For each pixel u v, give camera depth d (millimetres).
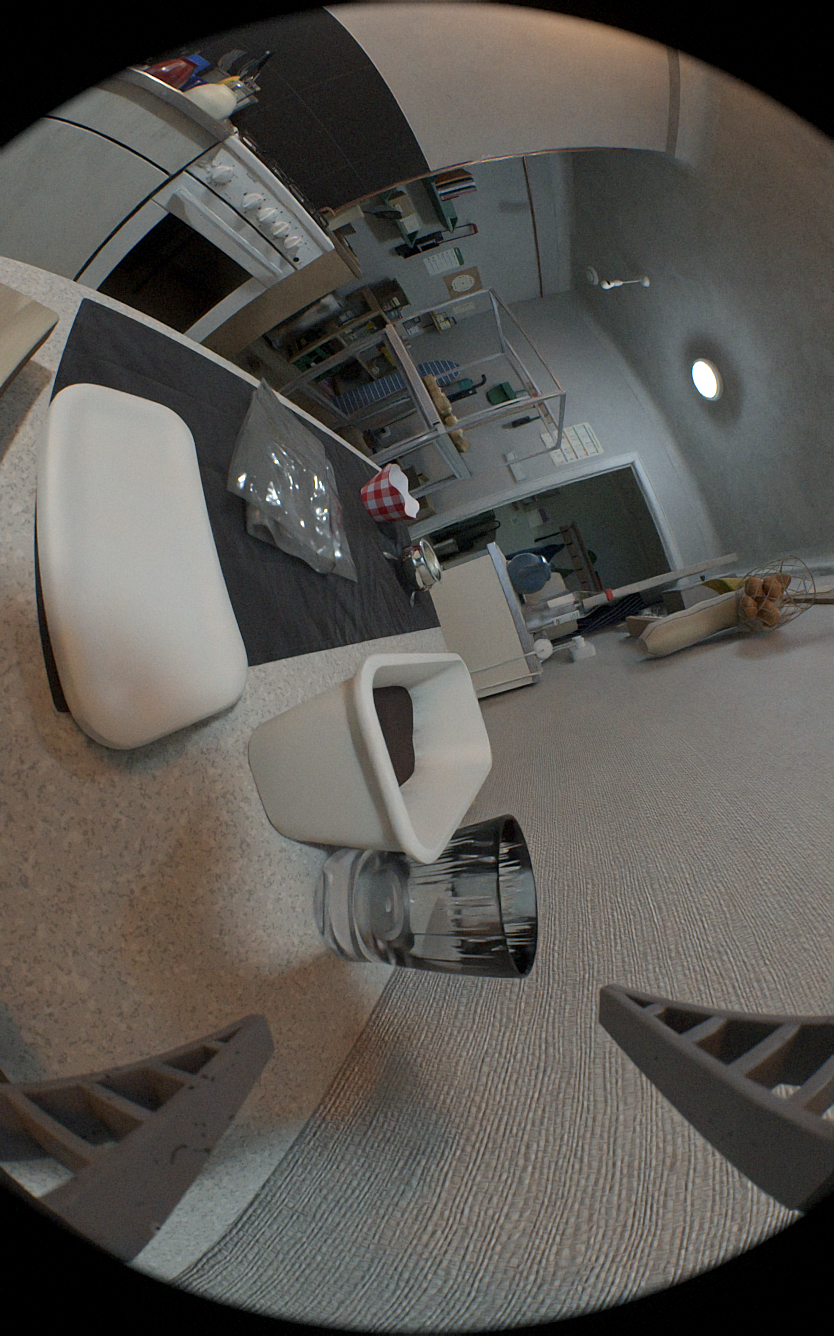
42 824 65
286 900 152
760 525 1461
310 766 145
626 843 262
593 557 4026
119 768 101
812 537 1026
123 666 105
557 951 181
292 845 172
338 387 2709
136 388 124
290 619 231
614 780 376
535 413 2364
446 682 281
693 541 2175
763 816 192
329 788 141
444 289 1919
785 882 126
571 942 184
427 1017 155
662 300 1097
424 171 430
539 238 1349
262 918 134
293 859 168
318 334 2065
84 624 90
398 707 259
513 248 1476
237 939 116
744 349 815
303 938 149
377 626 355
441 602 1092
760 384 871
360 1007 156
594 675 912
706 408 1431
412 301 2010
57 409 72
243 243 379
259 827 157
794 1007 52
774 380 764
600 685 796
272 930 135
